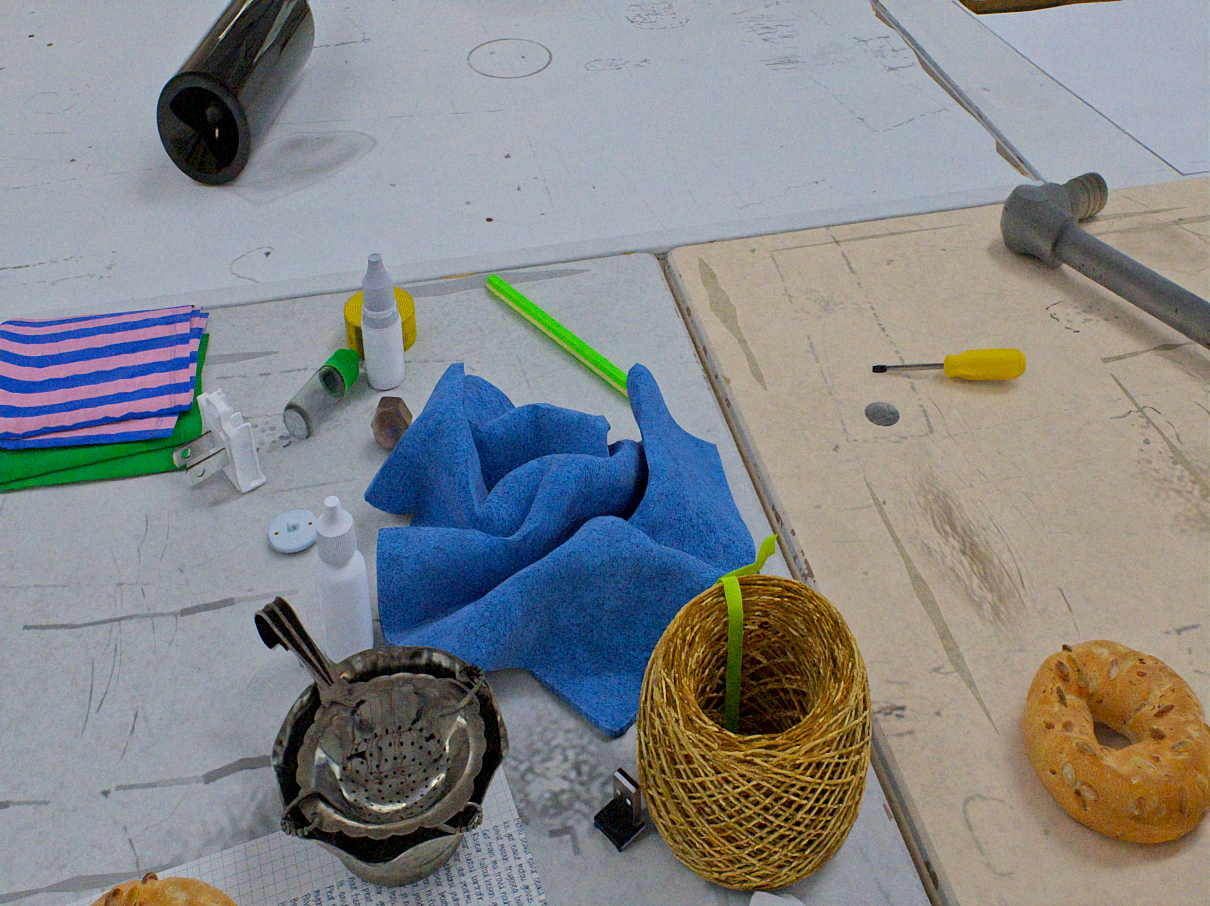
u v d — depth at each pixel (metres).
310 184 0.995
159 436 0.729
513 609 0.582
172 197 0.980
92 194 0.983
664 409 0.701
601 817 0.547
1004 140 1.054
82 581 0.657
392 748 0.548
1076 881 0.529
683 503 0.640
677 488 0.640
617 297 0.854
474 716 0.538
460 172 1.010
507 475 0.647
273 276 0.897
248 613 0.640
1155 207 0.944
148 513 0.695
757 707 0.565
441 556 0.612
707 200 0.977
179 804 0.556
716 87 1.126
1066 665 0.574
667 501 0.635
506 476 0.647
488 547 0.611
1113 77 1.138
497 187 0.992
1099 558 0.670
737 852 0.500
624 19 1.240
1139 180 1.001
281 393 0.775
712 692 0.562
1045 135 1.057
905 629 0.633
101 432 0.733
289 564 0.666
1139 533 0.684
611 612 0.603
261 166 1.017
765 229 0.932
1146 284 0.815
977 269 0.880
